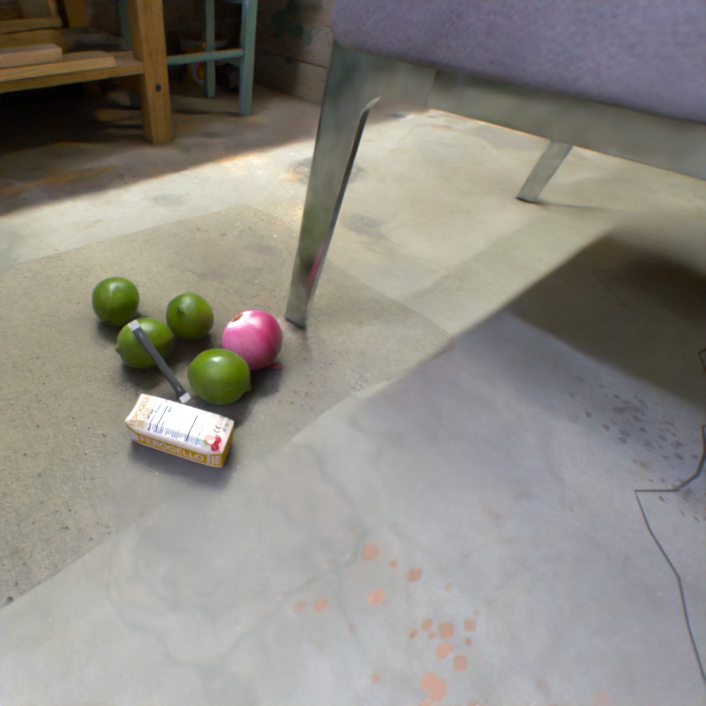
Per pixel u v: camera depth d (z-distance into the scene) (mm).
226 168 891
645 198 780
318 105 1228
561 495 364
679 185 820
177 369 472
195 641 290
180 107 1219
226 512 355
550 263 625
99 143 1005
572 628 294
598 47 189
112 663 281
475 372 468
